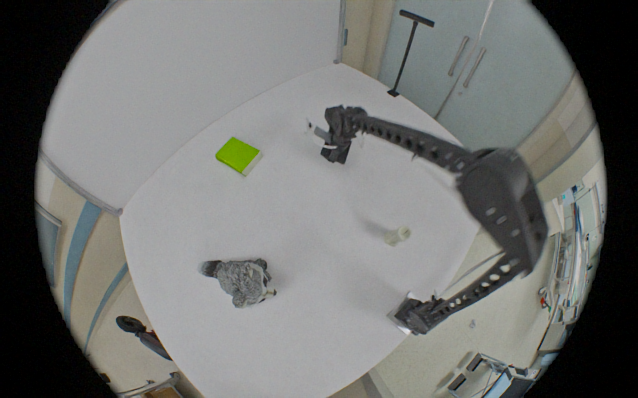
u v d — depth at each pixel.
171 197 0.633
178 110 0.601
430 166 0.705
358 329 0.460
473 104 0.893
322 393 0.347
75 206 0.288
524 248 0.081
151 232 0.562
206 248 0.556
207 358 0.375
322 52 0.917
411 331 0.372
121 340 0.593
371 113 0.824
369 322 0.469
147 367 0.560
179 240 0.560
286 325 0.465
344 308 0.491
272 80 0.874
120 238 0.760
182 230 0.577
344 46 1.109
